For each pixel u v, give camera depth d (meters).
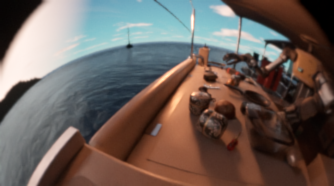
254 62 0.613
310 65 0.264
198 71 1.013
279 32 0.822
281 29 0.658
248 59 0.634
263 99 0.610
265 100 0.595
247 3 0.497
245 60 0.646
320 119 1.933
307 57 0.257
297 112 0.211
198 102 0.404
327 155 0.995
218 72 1.068
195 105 0.420
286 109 0.257
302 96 0.535
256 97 0.646
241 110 0.481
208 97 0.411
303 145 1.462
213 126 0.313
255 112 0.325
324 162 0.217
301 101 0.194
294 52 0.374
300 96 0.563
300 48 0.748
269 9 0.355
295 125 0.680
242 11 0.803
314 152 1.244
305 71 0.344
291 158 0.248
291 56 0.428
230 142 0.326
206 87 0.637
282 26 0.543
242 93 0.613
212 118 0.319
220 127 0.306
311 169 0.330
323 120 1.946
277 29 0.760
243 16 0.989
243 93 0.610
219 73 1.037
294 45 0.863
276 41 1.431
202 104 0.407
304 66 0.333
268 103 0.560
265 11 0.457
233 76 0.719
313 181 0.267
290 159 0.252
